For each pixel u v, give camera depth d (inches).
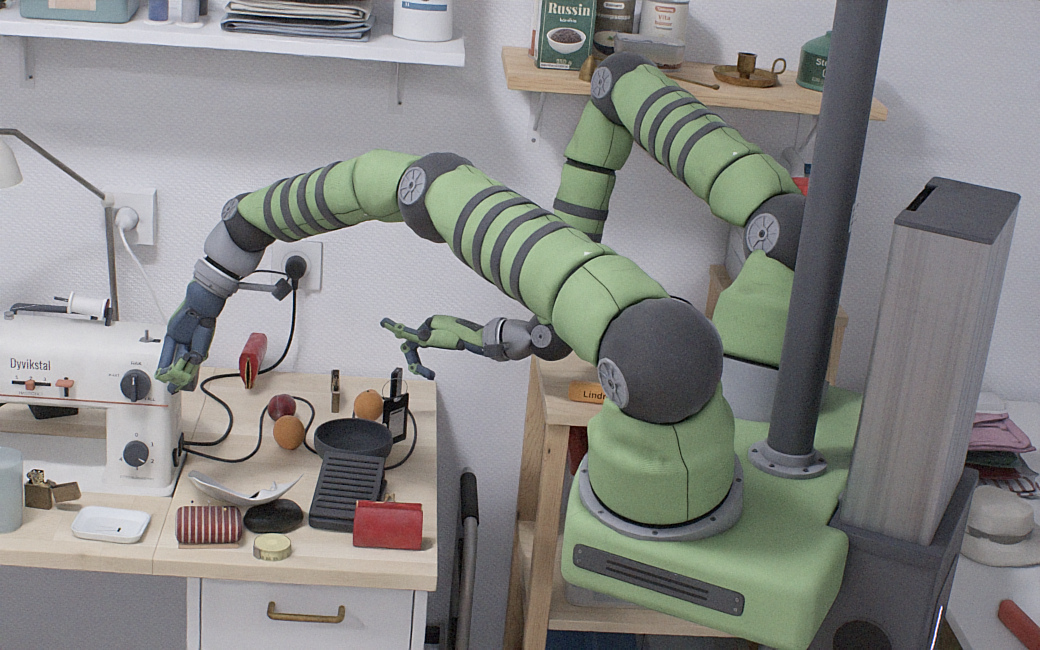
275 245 99.45
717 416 58.48
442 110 97.26
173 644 110.47
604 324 57.90
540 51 89.69
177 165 97.50
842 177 61.61
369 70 96.04
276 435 90.76
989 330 63.88
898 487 61.02
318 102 96.58
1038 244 103.09
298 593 80.98
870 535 61.72
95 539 79.37
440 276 101.34
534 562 92.83
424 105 97.07
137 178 97.64
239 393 98.56
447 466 106.48
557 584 98.56
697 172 77.03
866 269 103.00
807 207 62.85
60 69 94.75
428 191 66.78
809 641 58.16
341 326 102.21
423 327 90.67
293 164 97.95
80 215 98.29
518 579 107.93
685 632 95.42
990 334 64.80
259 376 101.39
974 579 81.46
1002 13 97.07
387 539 81.35
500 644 112.08
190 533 79.18
